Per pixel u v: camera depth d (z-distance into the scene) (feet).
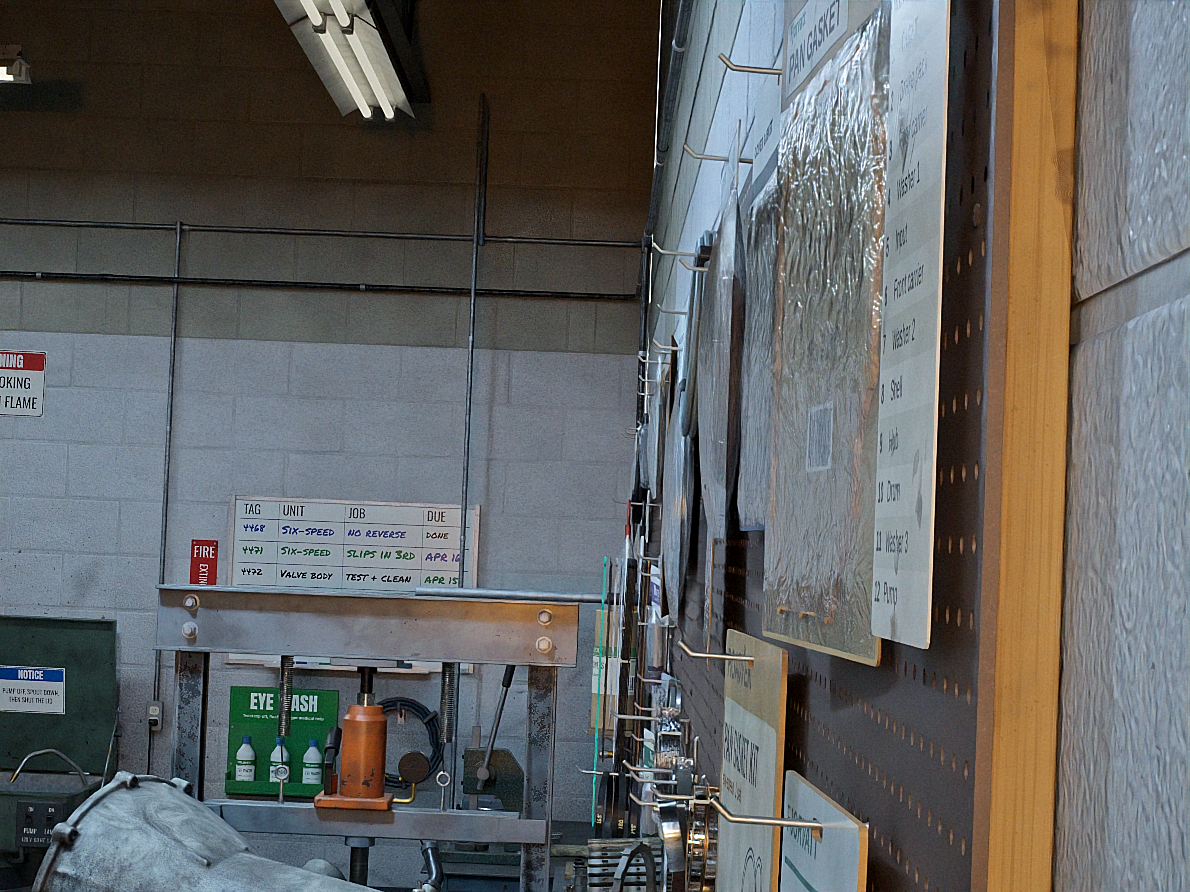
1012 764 2.391
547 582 26.280
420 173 26.513
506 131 26.541
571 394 26.380
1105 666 2.207
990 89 2.429
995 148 2.386
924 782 2.708
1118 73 2.253
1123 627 2.139
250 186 26.523
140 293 26.471
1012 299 2.414
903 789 2.886
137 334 26.458
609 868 10.438
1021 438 2.407
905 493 2.649
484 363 26.404
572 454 26.347
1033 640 2.397
